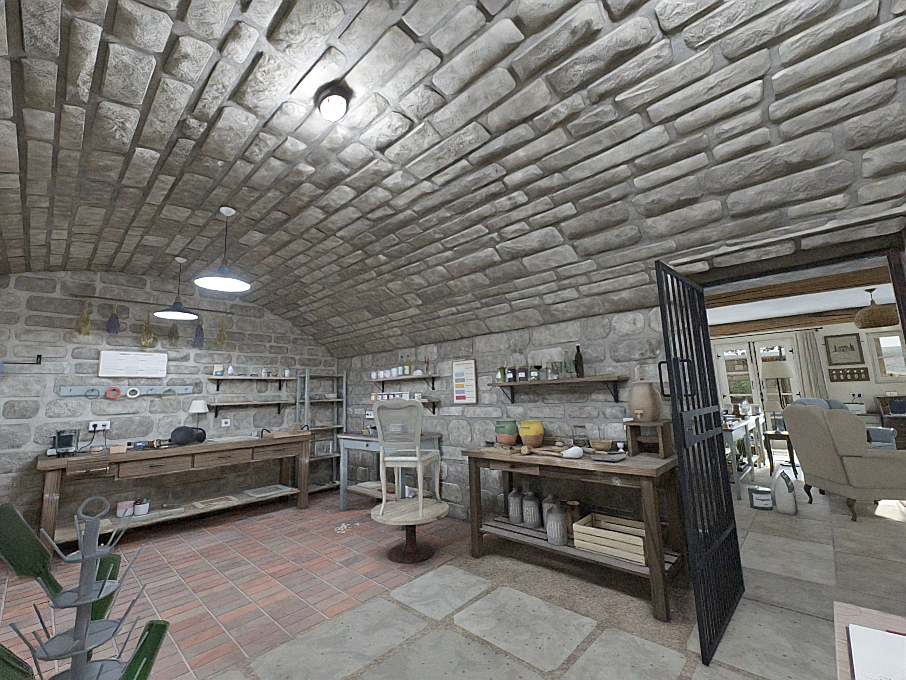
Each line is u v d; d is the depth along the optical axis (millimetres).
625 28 1523
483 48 1630
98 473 3318
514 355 3749
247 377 4839
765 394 7830
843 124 1717
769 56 1555
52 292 3834
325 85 1811
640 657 1897
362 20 1507
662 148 2009
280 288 4589
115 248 3495
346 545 3474
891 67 1498
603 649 1965
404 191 2646
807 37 1469
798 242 2267
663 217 2364
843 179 1890
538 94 1830
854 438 3671
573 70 1705
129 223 3061
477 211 2706
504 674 1813
